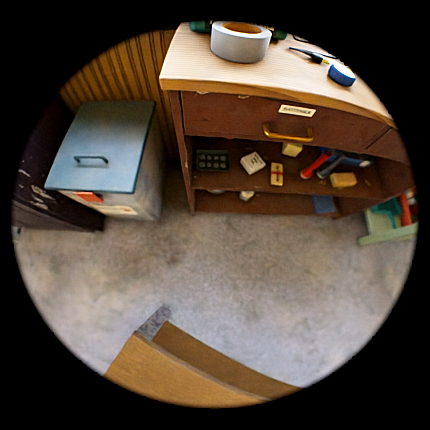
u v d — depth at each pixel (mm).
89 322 832
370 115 289
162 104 736
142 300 894
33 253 907
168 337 712
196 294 925
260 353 853
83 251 943
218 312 905
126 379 426
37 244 925
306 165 743
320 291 973
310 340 885
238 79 260
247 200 1015
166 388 430
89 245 956
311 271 1005
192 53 277
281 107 312
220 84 261
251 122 353
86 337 805
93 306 860
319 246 1056
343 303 958
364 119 314
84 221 814
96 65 520
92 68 529
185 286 933
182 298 914
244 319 903
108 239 976
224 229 1044
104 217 1003
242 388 661
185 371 452
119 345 813
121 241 978
